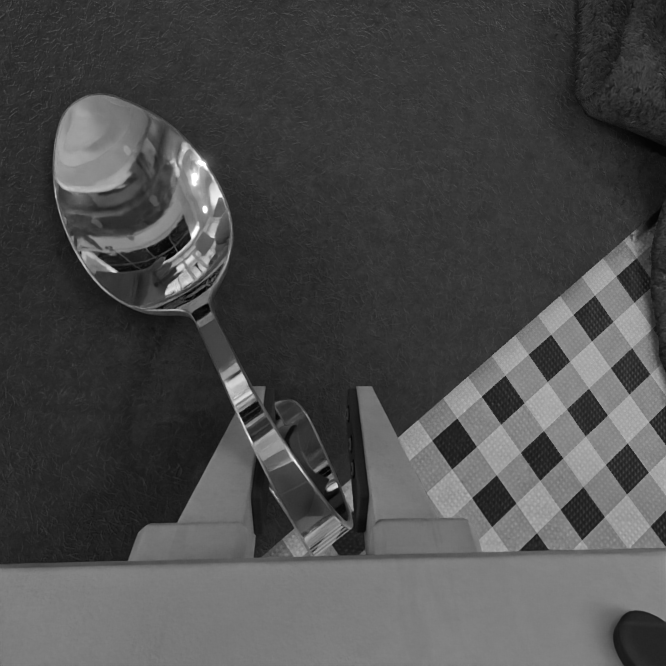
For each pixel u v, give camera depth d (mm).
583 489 138
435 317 135
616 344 145
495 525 134
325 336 131
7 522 115
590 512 138
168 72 133
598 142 149
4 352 119
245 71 136
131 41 132
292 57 138
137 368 123
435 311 136
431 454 134
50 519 116
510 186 143
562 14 152
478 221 140
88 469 119
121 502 119
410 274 136
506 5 150
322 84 139
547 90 148
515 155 144
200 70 134
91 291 124
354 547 128
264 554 122
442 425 135
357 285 133
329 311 131
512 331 138
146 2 134
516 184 143
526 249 142
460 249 139
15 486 116
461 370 135
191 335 126
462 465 134
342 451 128
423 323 135
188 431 123
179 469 122
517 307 139
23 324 121
